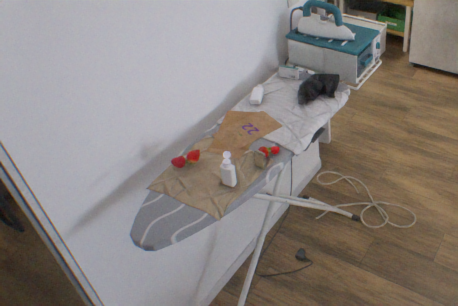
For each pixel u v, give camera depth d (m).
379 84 3.494
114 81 1.244
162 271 1.662
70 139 1.172
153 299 1.660
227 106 1.739
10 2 0.955
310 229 2.350
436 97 3.362
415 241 2.299
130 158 1.373
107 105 1.245
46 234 1.202
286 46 2.007
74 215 1.248
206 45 1.537
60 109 1.124
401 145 2.909
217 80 1.642
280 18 1.901
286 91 1.766
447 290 2.079
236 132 1.550
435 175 2.691
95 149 1.250
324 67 1.864
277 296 2.041
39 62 1.045
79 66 1.138
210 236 1.882
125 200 1.402
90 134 1.222
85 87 1.169
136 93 1.324
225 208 1.277
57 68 1.088
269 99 1.719
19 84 1.018
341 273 2.142
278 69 2.000
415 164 2.765
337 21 1.787
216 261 1.979
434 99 3.341
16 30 0.981
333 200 2.516
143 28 1.282
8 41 0.973
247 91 1.832
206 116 1.642
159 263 1.634
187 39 1.449
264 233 1.806
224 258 2.033
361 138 2.959
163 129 1.464
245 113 1.640
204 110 1.623
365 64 1.813
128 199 1.412
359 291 2.068
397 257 2.220
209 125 1.672
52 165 1.147
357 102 3.292
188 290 1.847
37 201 1.144
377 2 4.128
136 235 1.198
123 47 1.240
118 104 1.277
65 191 1.201
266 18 1.810
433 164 2.768
